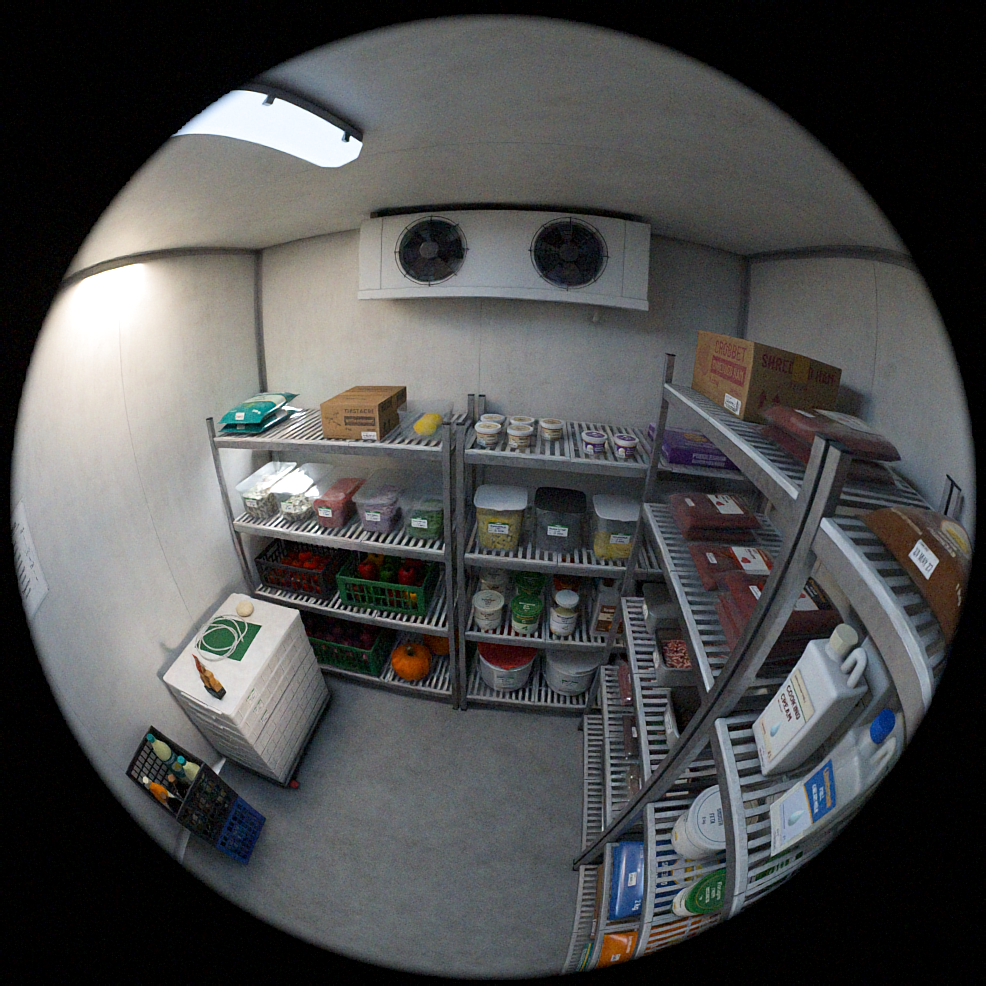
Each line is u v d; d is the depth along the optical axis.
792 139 0.236
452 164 0.739
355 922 0.766
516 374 1.654
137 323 0.917
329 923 0.710
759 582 0.678
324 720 1.772
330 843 1.152
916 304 0.361
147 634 1.092
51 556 0.609
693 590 0.842
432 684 1.918
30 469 0.484
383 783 1.496
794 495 0.430
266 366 1.763
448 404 1.749
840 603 0.757
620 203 0.973
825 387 0.664
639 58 0.198
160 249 0.866
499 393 1.700
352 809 1.342
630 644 1.190
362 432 1.356
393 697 1.969
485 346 1.618
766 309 1.194
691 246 1.301
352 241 1.463
